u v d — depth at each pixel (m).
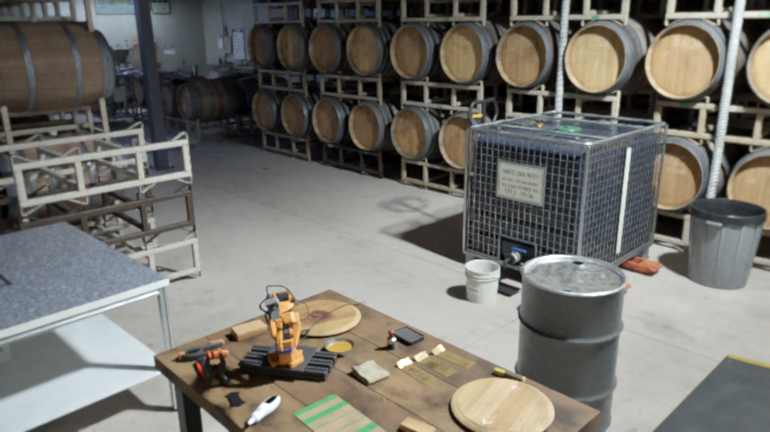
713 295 4.341
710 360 3.517
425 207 6.477
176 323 4.027
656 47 4.919
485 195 4.629
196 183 7.566
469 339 3.780
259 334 2.189
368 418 1.723
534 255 4.447
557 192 4.178
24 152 4.884
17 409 2.750
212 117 10.262
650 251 5.177
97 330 3.454
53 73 4.765
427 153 6.982
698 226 4.423
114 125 12.026
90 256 3.197
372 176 7.807
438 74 6.826
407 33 6.775
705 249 4.408
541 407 1.726
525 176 4.329
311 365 1.951
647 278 4.638
